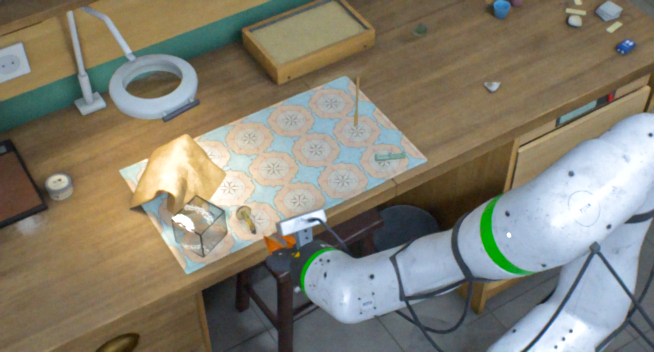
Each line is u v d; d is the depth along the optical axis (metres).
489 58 2.352
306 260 1.673
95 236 1.977
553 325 1.573
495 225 1.320
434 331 1.571
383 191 2.061
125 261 1.932
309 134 2.174
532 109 2.227
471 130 2.181
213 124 2.200
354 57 2.358
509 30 2.426
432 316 2.850
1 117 2.167
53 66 2.127
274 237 1.972
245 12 2.362
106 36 2.153
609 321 1.580
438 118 2.209
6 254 1.946
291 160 2.119
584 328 1.584
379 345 2.783
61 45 2.102
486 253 1.353
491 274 1.390
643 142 1.317
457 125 2.193
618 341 2.787
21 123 2.209
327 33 2.358
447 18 2.461
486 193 2.507
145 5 2.155
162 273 1.911
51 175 2.095
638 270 2.961
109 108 2.239
